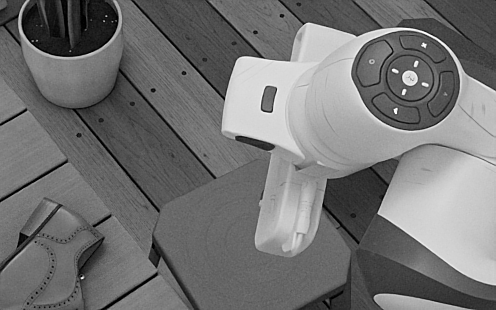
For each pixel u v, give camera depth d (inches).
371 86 28.29
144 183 89.38
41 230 50.40
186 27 99.27
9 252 52.65
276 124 33.24
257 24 99.76
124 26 99.06
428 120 28.18
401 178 30.62
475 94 29.25
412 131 28.17
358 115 28.57
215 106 94.19
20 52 96.90
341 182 90.13
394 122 28.14
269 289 64.61
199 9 100.59
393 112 28.11
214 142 92.00
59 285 49.13
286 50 98.10
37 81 91.38
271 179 37.36
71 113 93.23
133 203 88.25
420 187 29.88
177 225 66.91
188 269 65.18
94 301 51.31
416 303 29.23
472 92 29.15
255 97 33.49
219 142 92.01
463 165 29.68
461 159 29.75
